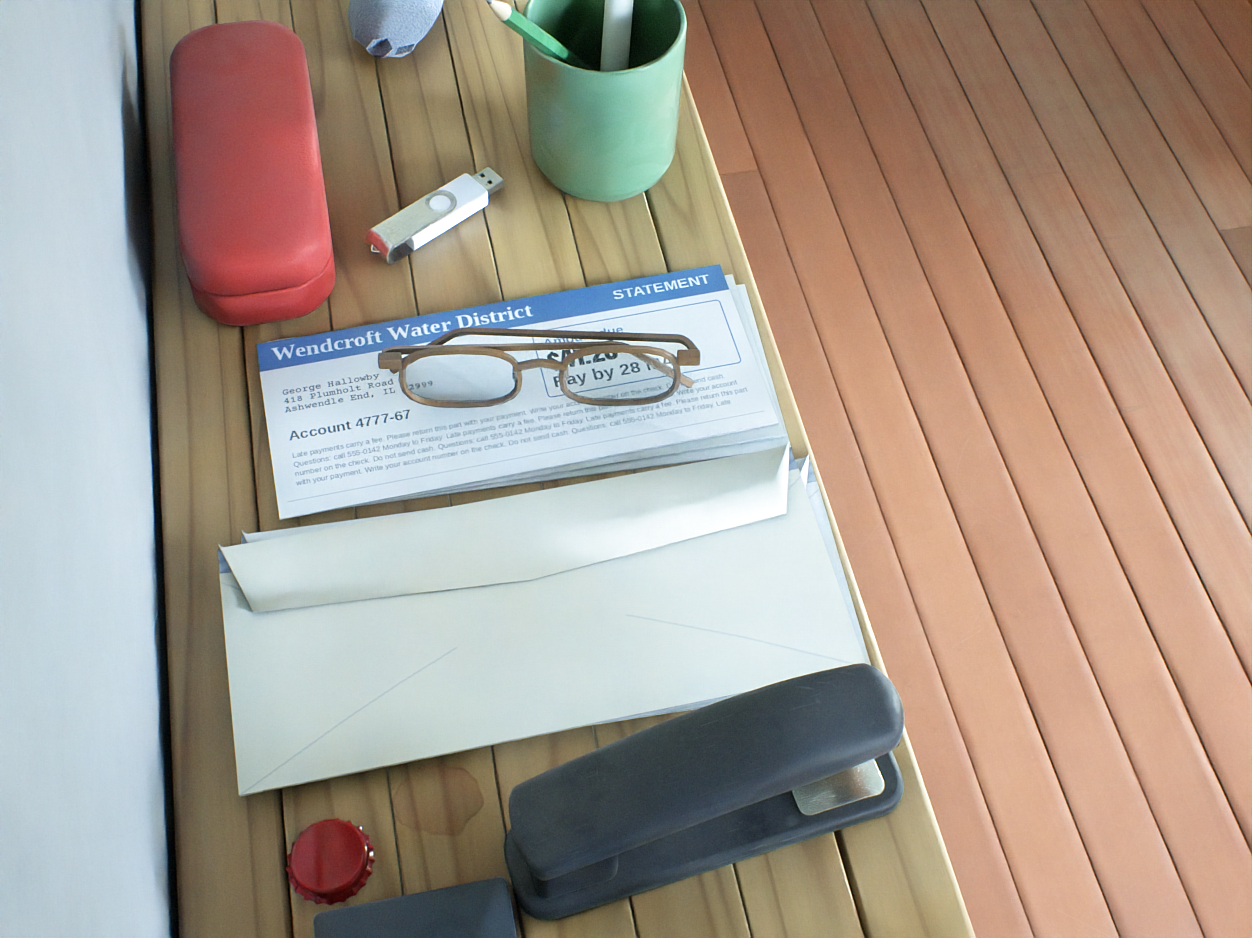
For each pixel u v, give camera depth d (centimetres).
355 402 68.7
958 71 229.4
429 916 54.5
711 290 73.1
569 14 75.7
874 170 216.9
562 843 53.0
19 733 39.5
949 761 165.5
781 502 65.3
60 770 43.2
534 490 66.7
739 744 53.7
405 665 60.5
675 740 54.1
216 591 63.4
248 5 84.7
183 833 57.5
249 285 69.2
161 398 69.1
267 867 56.8
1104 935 155.1
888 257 207.4
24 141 50.8
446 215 74.6
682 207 76.7
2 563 40.3
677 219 76.3
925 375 195.9
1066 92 227.4
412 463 66.9
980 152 219.6
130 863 50.6
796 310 201.6
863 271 205.8
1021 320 201.7
